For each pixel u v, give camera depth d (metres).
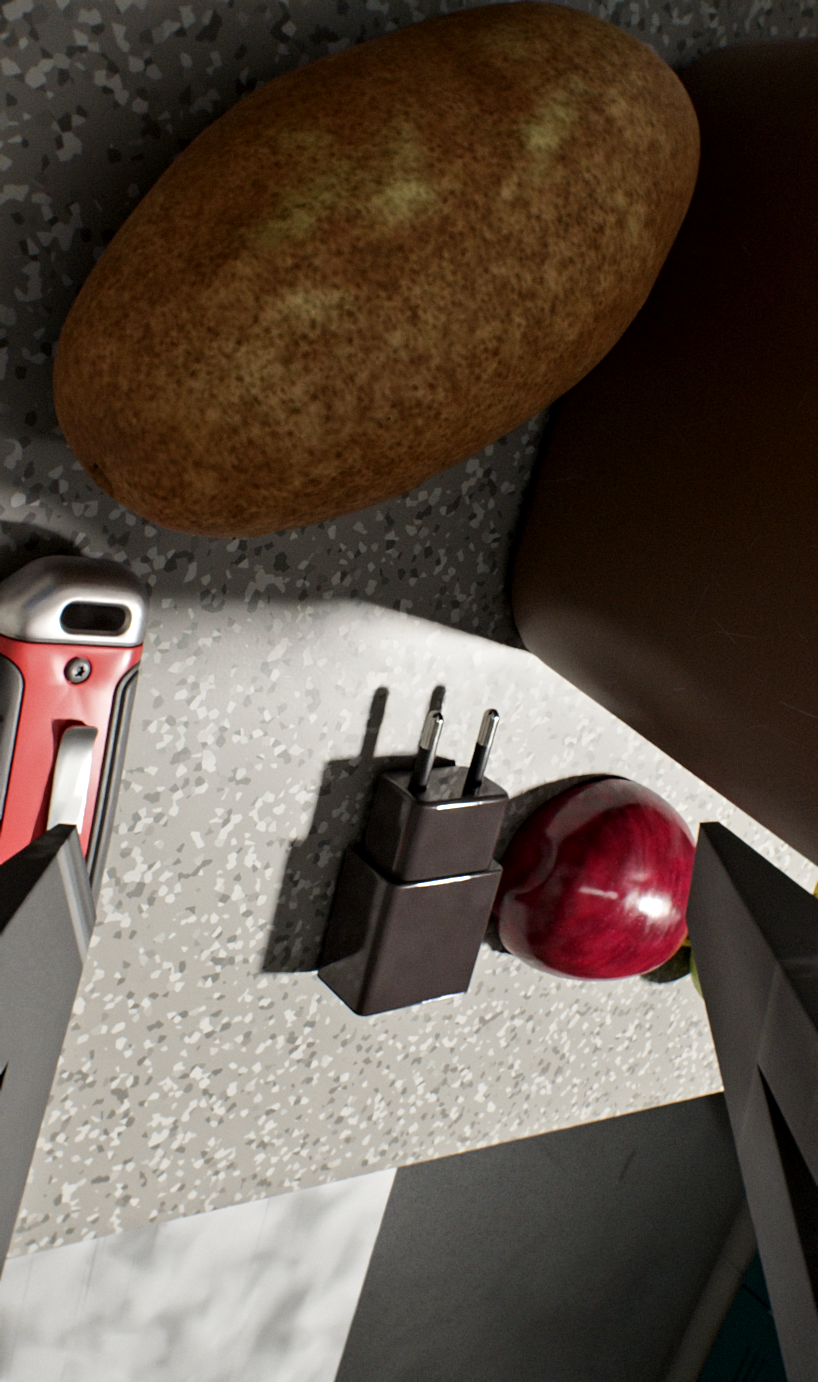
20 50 0.205
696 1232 2.701
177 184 0.192
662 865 0.351
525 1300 2.378
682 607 0.264
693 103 0.270
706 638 0.259
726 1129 2.599
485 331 0.191
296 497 0.195
